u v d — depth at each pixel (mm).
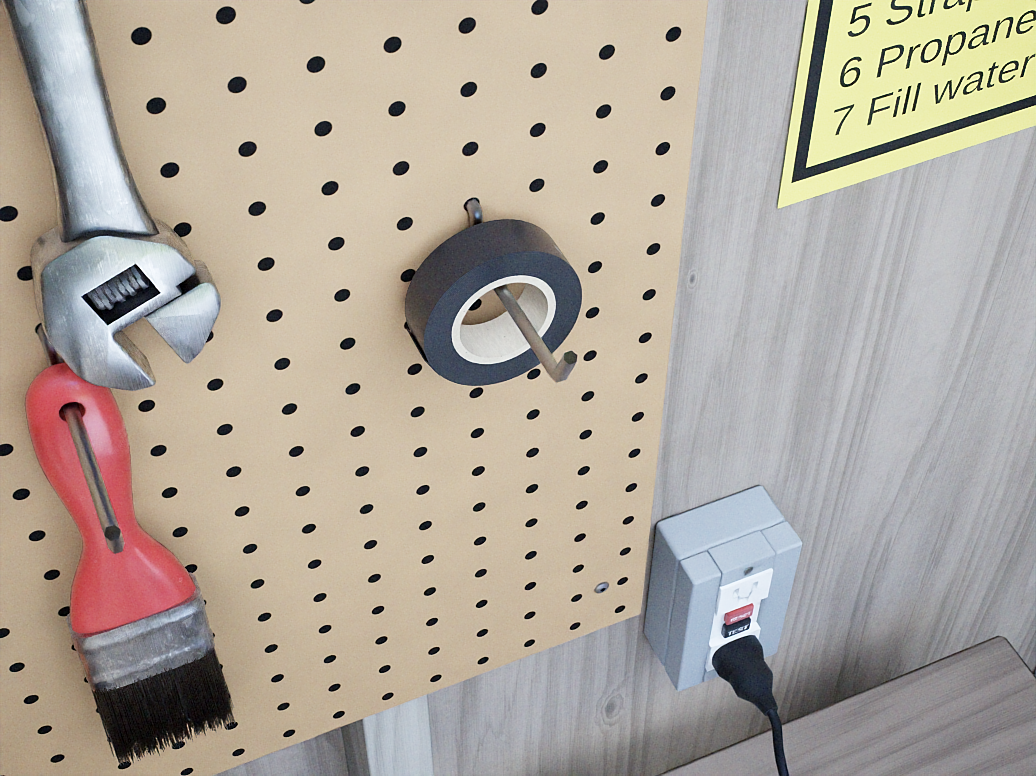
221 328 554
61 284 479
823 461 960
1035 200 856
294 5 472
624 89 553
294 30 479
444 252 554
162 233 488
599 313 634
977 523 1108
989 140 802
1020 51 760
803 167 754
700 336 818
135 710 645
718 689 1125
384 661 753
